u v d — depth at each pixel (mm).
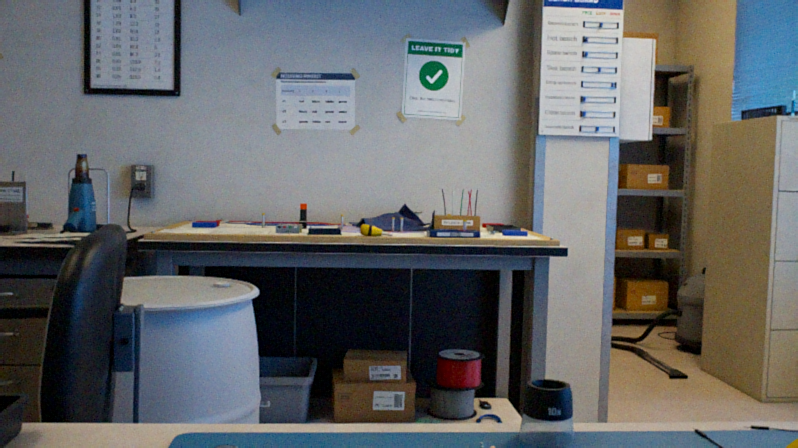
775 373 3581
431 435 614
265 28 2746
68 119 2719
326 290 2825
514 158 2844
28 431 606
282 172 2786
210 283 1983
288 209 2797
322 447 582
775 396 3589
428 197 2831
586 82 2741
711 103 5140
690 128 5297
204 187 2770
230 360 1753
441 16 2789
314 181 2797
